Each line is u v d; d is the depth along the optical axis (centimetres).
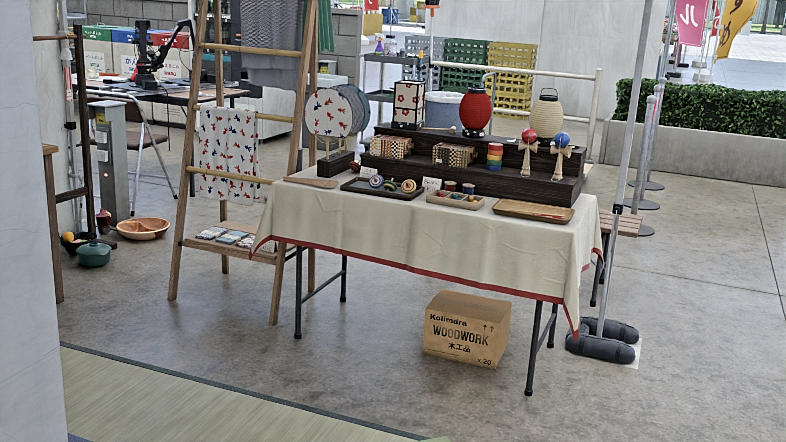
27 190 24.1
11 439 25.1
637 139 678.9
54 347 26.3
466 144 309.4
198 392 275.8
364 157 313.1
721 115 655.1
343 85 322.0
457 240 275.7
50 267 25.5
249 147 336.3
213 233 354.3
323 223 295.5
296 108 322.7
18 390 25.1
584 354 320.4
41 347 25.7
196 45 339.5
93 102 428.0
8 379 24.6
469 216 271.9
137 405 265.2
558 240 261.4
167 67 731.0
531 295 268.5
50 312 25.9
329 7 487.3
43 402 26.2
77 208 430.5
